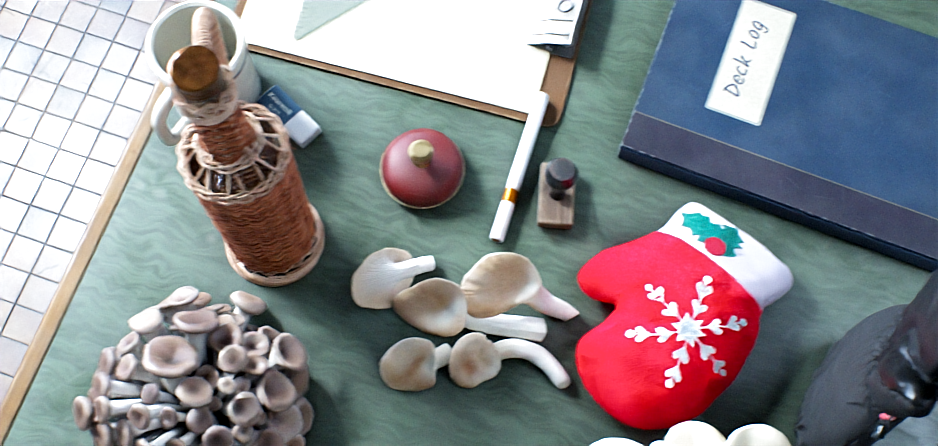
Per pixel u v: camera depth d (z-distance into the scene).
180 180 0.956
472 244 0.936
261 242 0.839
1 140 1.913
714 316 0.861
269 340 0.882
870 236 0.915
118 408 0.796
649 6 1.015
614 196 0.950
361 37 0.999
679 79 0.964
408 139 0.941
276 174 0.755
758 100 0.957
